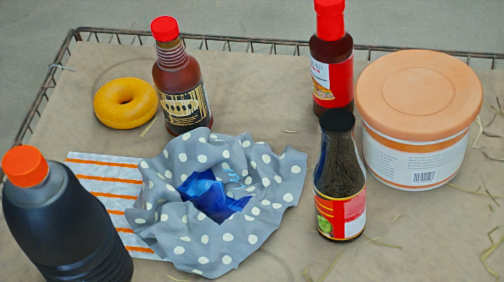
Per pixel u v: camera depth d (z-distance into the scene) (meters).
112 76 1.364
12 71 2.512
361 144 1.234
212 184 1.146
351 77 1.204
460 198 1.159
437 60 1.126
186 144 1.158
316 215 1.102
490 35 2.445
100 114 1.270
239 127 1.273
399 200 1.165
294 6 2.593
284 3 2.605
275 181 1.183
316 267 1.109
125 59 1.387
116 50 1.402
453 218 1.140
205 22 2.580
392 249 1.117
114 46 1.409
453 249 1.109
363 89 1.103
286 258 1.121
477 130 1.232
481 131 1.230
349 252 1.119
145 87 1.288
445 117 1.063
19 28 2.632
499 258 1.095
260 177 1.167
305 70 1.338
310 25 2.533
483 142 1.218
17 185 0.900
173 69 1.150
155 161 1.205
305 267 1.110
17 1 2.716
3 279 1.136
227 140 1.199
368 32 2.494
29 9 2.686
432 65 1.124
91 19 2.631
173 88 1.163
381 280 1.089
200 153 1.144
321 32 1.130
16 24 2.645
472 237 1.118
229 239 1.102
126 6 2.657
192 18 2.596
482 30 2.461
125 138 1.278
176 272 1.121
